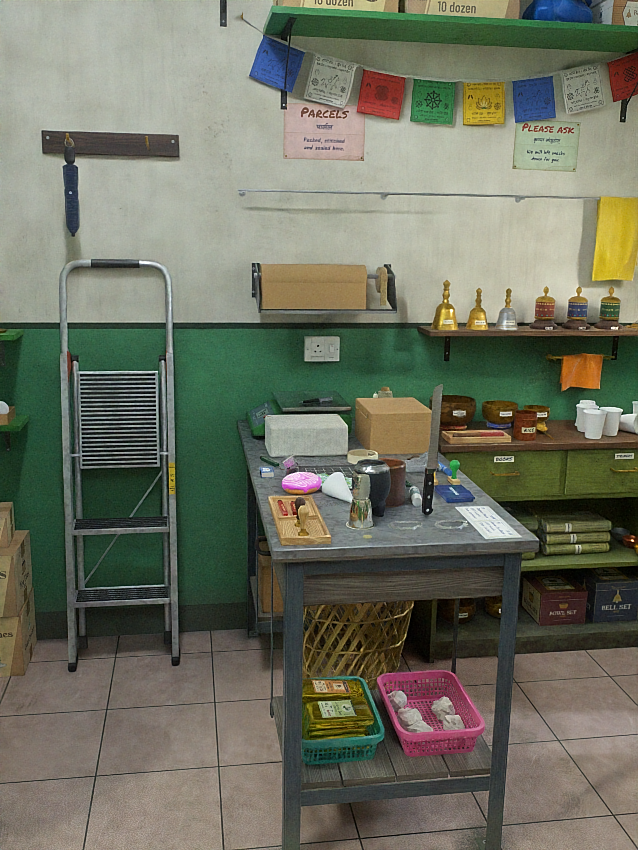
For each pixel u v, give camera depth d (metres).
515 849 2.097
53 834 2.123
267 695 2.778
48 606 3.107
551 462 2.901
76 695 2.760
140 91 2.773
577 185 3.059
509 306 3.015
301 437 2.549
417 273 3.042
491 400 3.131
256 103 2.835
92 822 2.169
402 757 2.080
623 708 2.734
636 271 3.164
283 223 2.934
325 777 1.999
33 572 3.071
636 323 3.209
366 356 3.081
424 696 2.340
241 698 2.757
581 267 3.128
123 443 2.896
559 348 3.185
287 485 2.186
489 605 3.179
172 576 2.935
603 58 2.974
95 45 2.724
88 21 2.706
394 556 1.853
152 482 3.064
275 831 2.146
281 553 1.811
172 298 2.933
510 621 1.954
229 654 3.044
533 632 3.075
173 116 2.805
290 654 1.889
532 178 3.029
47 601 3.103
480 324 2.985
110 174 2.815
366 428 2.647
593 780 2.368
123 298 2.909
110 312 2.912
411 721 2.161
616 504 3.350
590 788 2.334
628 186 3.088
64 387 2.836
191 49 2.769
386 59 2.866
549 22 2.637
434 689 2.344
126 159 2.812
